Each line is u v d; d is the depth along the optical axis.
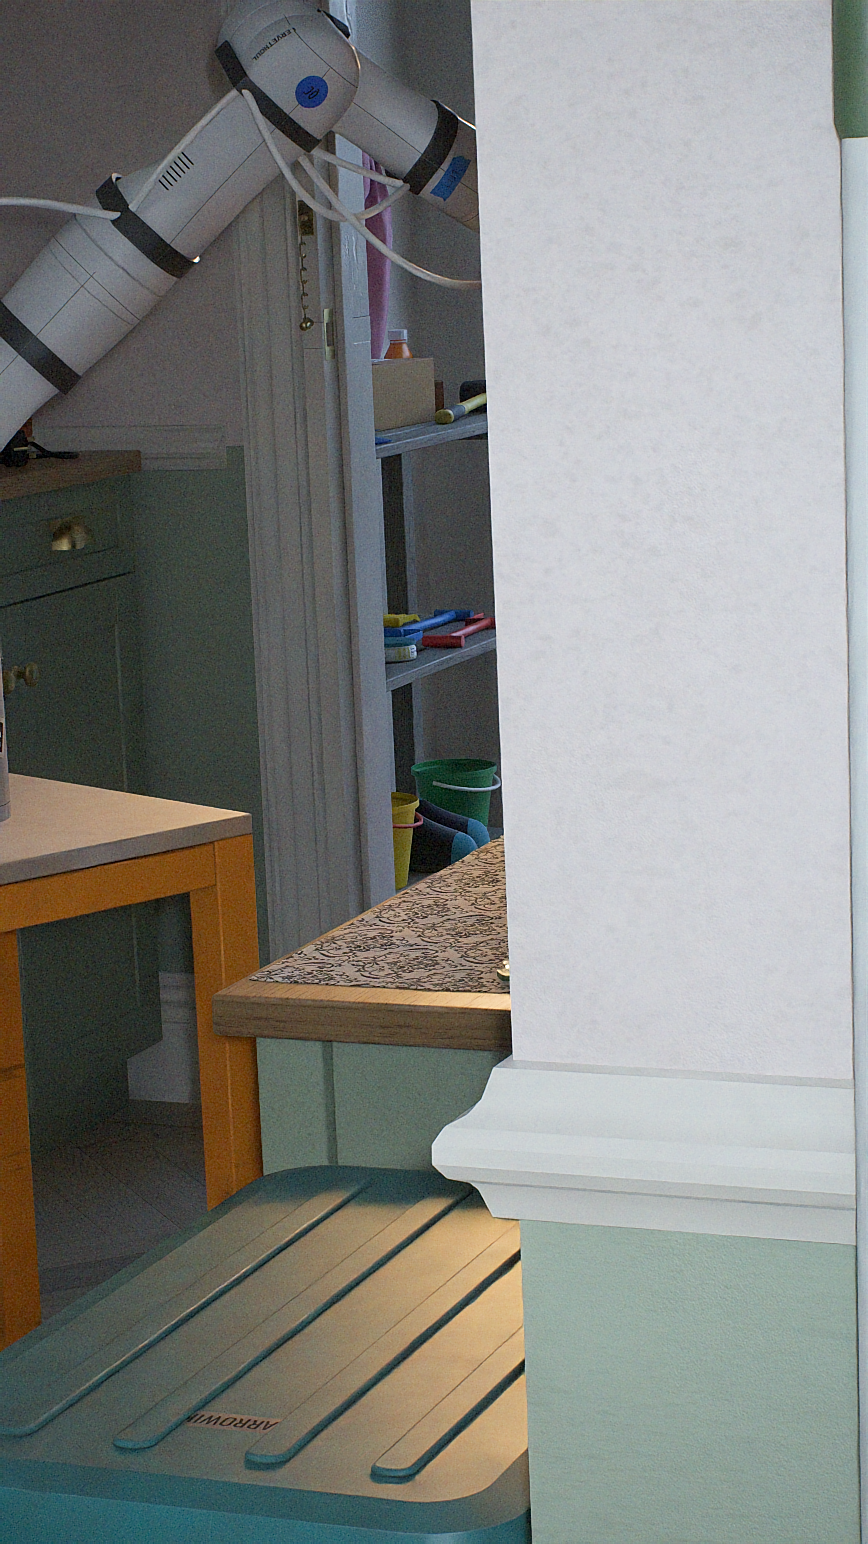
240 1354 1.787
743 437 1.283
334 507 4.837
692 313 1.282
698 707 1.308
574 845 1.336
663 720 1.314
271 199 4.764
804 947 1.309
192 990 5.022
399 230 6.590
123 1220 4.498
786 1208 1.316
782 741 1.298
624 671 1.316
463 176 2.735
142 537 4.940
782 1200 1.306
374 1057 2.269
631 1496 1.376
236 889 2.756
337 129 2.736
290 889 4.927
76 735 4.752
